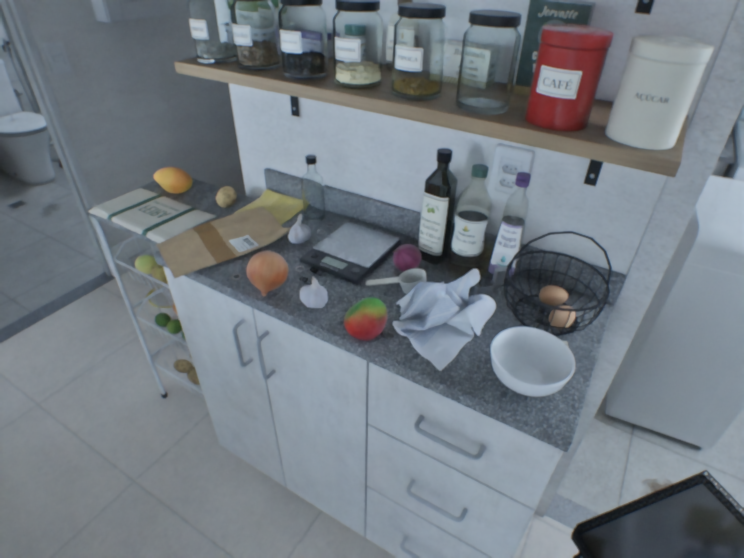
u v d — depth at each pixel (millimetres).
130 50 2171
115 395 1880
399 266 1050
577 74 629
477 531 1018
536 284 1047
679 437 1724
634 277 952
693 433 1686
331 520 1502
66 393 1880
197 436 1739
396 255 1050
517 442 800
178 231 1250
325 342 944
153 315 2277
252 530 1469
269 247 1142
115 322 2230
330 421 1103
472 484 935
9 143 3133
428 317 876
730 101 723
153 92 2344
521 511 897
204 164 2781
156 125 2421
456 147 1023
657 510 799
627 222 915
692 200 824
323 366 995
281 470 1423
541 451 781
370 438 1048
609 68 797
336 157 1212
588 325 939
